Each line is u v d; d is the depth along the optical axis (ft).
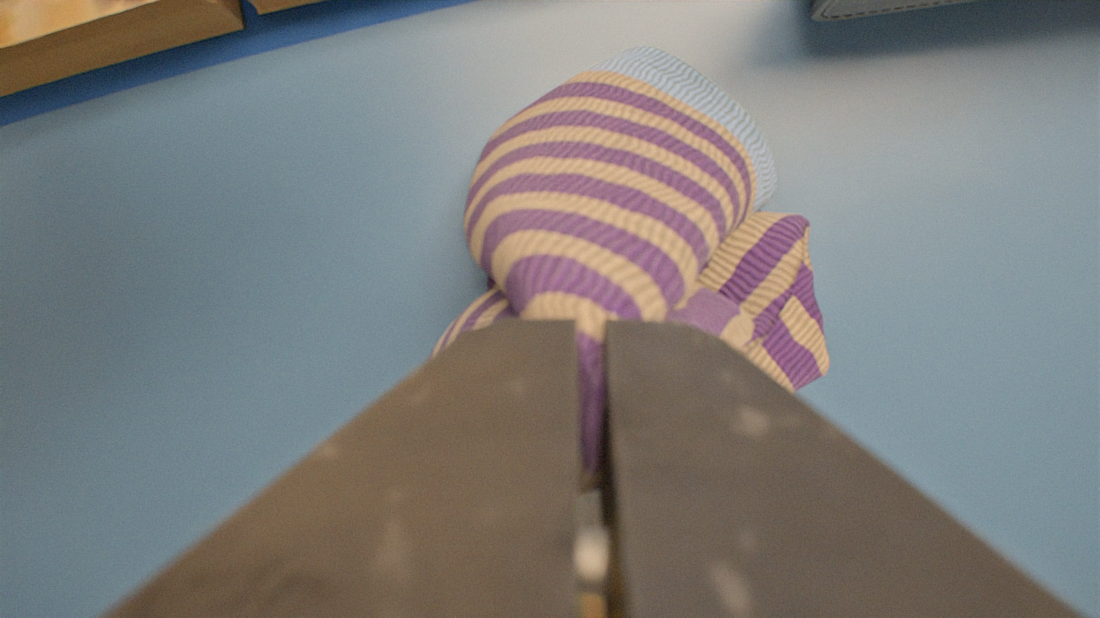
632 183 0.485
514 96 0.734
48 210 0.751
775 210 0.739
